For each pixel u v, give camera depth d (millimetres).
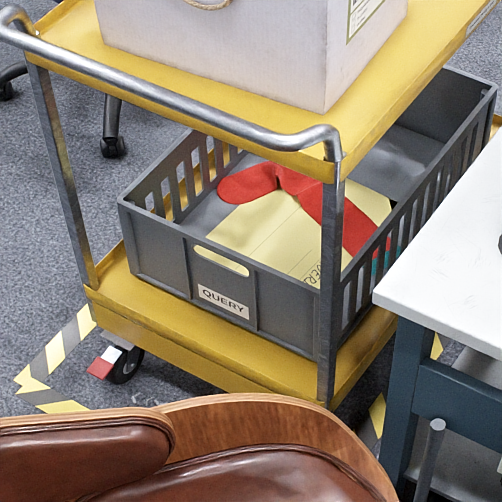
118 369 2140
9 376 2222
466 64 2774
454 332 1418
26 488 1260
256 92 1498
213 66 1499
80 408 2169
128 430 1251
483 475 1872
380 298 1454
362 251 1818
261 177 2201
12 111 2712
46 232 2460
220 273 1898
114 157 2600
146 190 1963
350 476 1429
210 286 1951
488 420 1567
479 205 1539
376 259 2063
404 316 1454
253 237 2096
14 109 2716
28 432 1222
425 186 1964
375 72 1524
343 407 2156
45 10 2962
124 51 1568
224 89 1510
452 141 1971
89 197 2522
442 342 2244
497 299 1436
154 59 1548
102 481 1293
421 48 1555
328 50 1380
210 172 2236
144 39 1525
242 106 1488
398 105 1464
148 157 2596
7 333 2289
